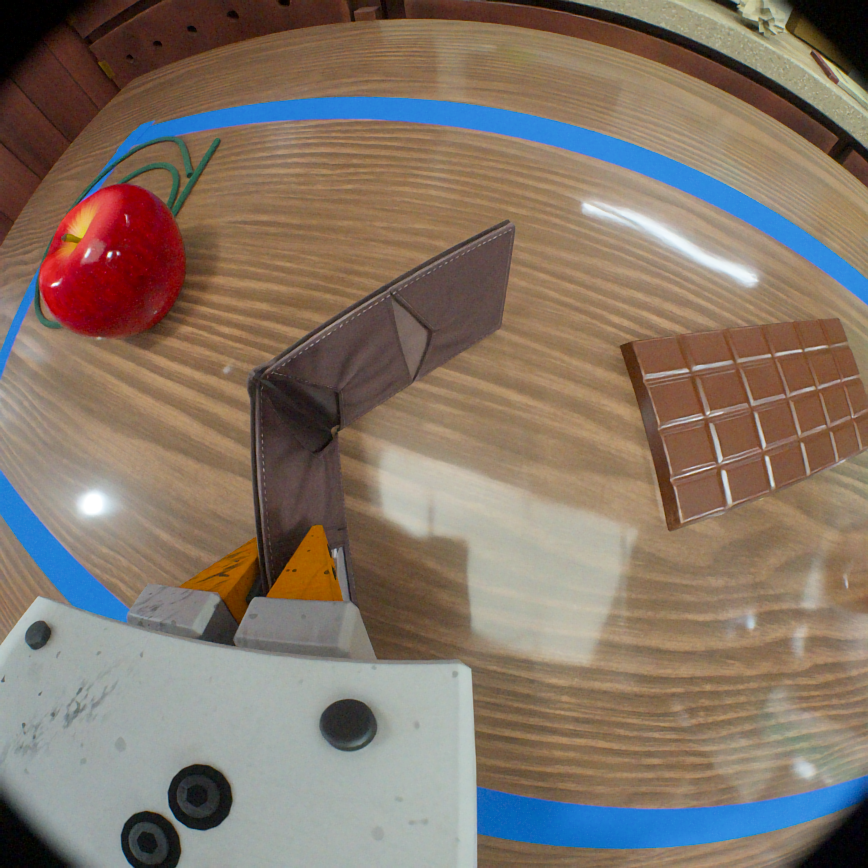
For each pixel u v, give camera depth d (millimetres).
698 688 115
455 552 136
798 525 123
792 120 197
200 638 56
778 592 119
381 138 181
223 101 216
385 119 185
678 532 130
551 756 116
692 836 94
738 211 155
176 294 159
